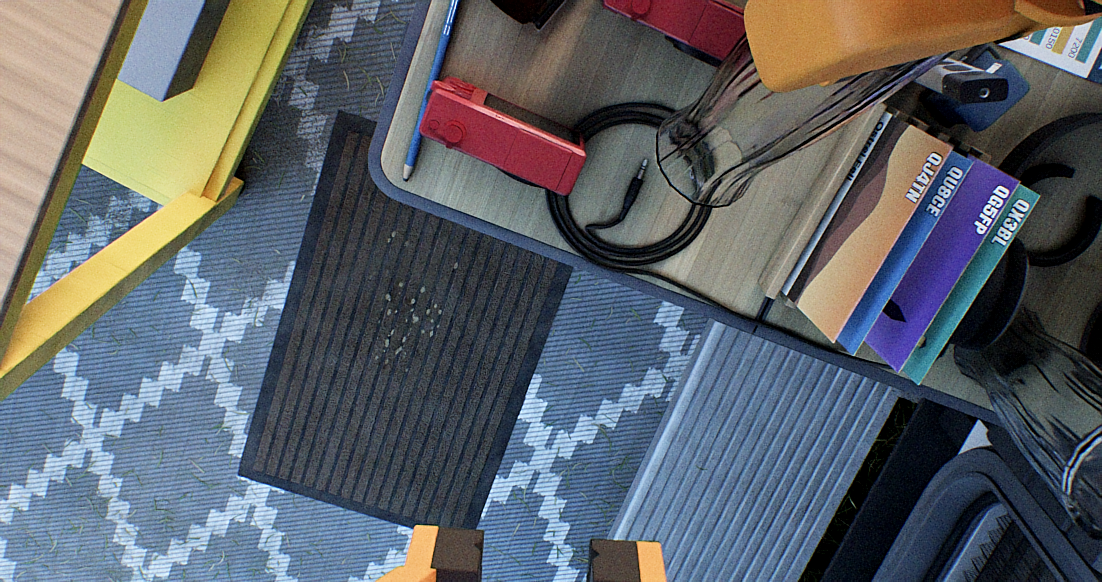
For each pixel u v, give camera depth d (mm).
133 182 1304
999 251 643
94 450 1590
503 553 1635
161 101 1157
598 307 1495
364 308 1497
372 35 1375
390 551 1638
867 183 681
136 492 1611
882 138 682
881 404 1283
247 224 1465
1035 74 697
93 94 692
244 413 1563
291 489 1603
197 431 1575
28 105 681
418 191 733
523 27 694
